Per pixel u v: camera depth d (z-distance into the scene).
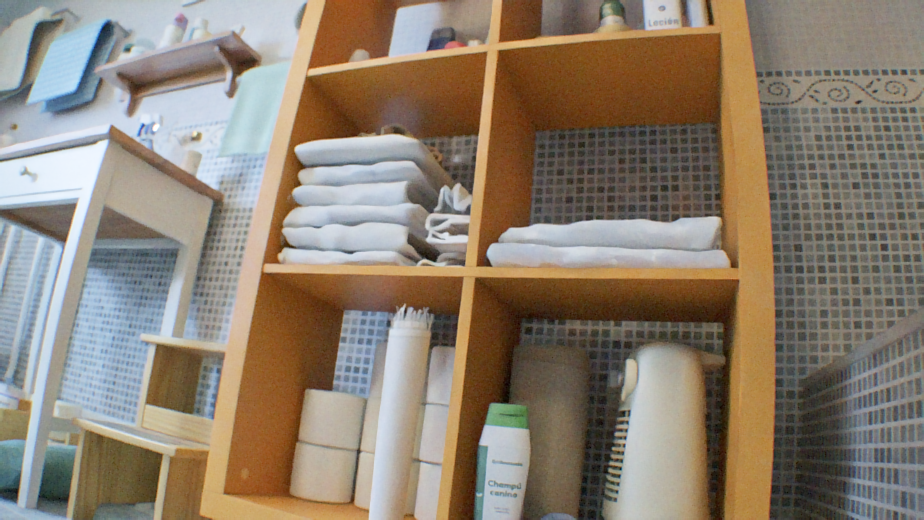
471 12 1.443
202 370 1.381
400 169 0.952
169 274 1.524
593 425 1.032
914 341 0.452
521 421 0.758
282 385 1.005
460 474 0.771
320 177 1.012
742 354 0.663
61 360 1.061
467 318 0.811
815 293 0.959
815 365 0.921
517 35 1.060
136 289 1.556
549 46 0.913
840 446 0.662
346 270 0.905
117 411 1.444
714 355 0.793
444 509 0.734
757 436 0.626
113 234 1.514
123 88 1.865
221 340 1.388
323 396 1.005
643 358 0.799
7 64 2.165
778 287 0.988
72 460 1.118
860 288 0.929
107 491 1.059
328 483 0.959
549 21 1.351
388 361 0.855
